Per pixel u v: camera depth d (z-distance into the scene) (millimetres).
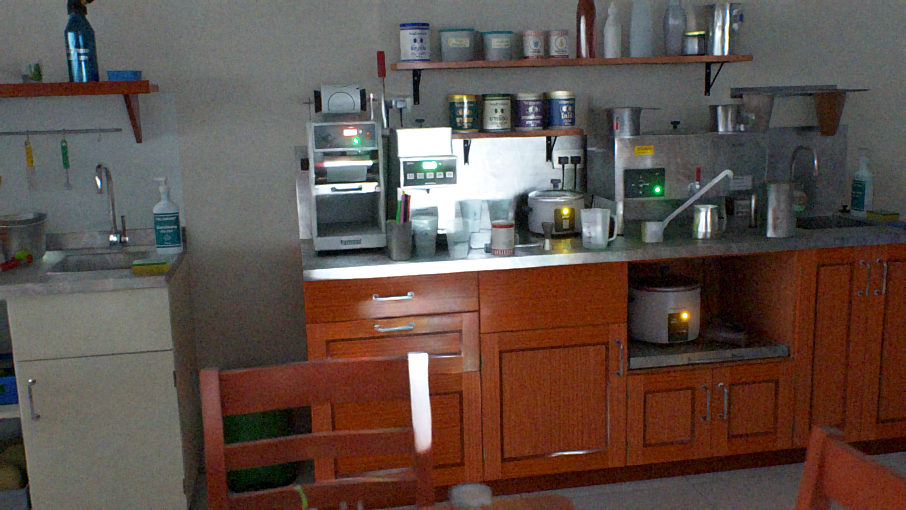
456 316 2877
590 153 3356
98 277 2660
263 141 3224
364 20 3212
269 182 3254
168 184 3189
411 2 3230
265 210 3269
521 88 3359
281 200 3273
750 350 3113
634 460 3087
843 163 3652
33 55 3036
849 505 1206
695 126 3512
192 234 3238
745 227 3286
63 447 2723
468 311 2894
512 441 2999
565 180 3451
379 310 2828
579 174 3457
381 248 3036
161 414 2759
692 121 3506
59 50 3048
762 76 3525
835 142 3628
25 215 3065
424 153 3101
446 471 2968
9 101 3046
